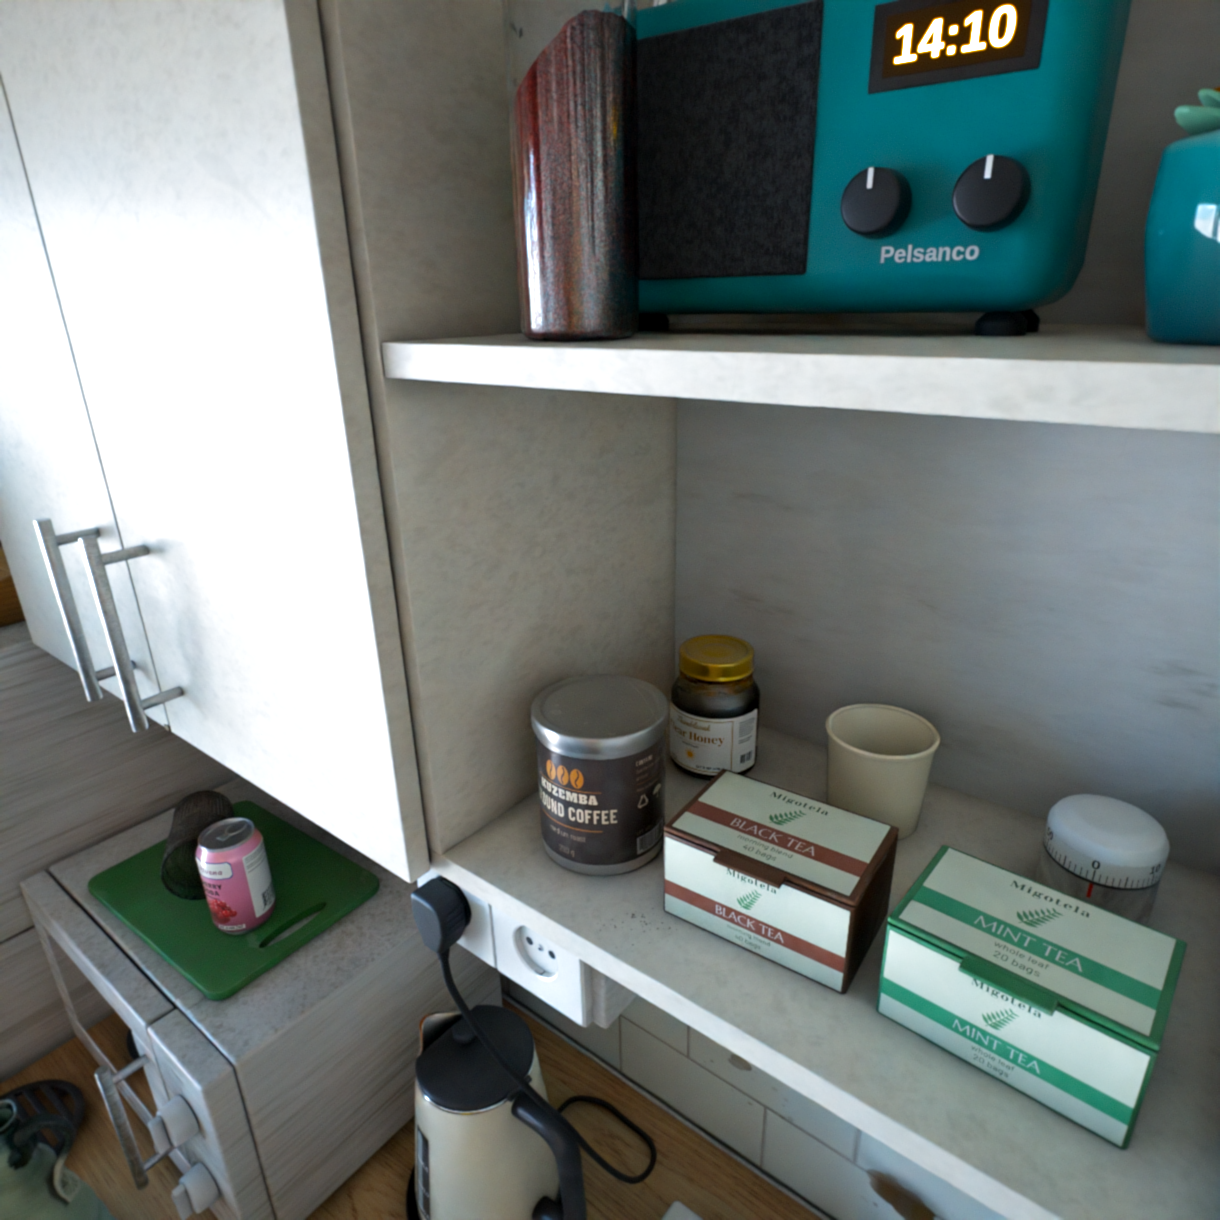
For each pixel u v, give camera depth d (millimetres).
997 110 320
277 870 964
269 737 607
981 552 536
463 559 499
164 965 843
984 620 549
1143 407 224
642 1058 976
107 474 645
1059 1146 350
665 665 722
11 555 883
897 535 569
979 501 527
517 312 490
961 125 328
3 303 670
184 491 568
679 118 389
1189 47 400
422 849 540
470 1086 759
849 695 632
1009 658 546
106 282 543
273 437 472
